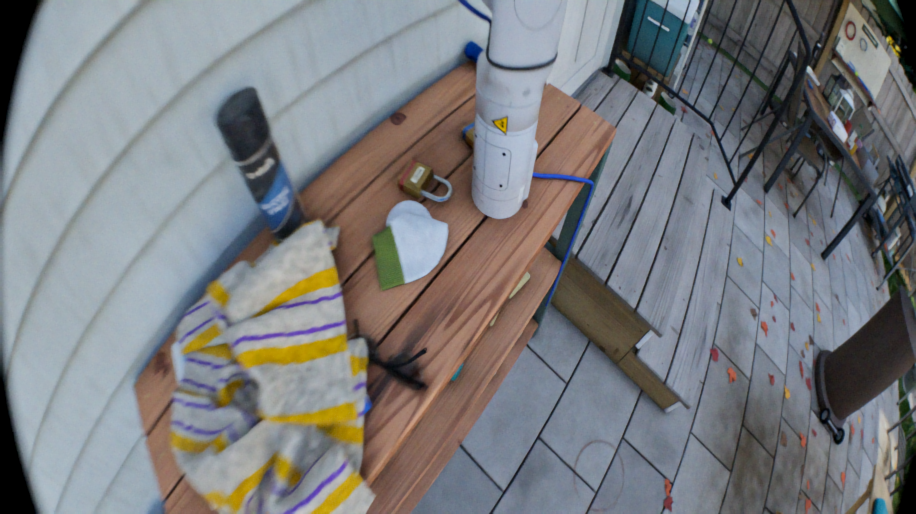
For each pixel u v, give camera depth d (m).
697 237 1.378
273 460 0.307
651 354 1.101
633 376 1.213
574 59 1.322
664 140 1.438
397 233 0.460
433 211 0.512
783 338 1.294
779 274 1.506
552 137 0.614
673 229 1.162
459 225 0.501
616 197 1.225
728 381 1.207
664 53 1.605
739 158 2.019
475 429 1.148
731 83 2.715
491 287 0.452
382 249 0.465
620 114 1.506
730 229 1.657
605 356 1.286
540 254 0.944
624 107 1.542
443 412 0.730
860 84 1.537
